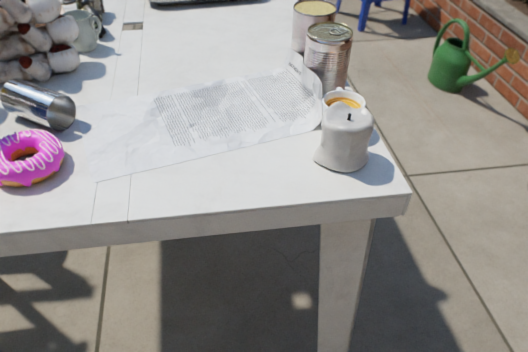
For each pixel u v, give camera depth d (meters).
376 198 0.589
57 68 0.790
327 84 0.716
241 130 0.689
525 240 1.481
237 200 0.578
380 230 1.508
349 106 0.614
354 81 2.230
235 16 1.007
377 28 2.690
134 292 1.322
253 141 0.668
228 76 0.810
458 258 1.425
